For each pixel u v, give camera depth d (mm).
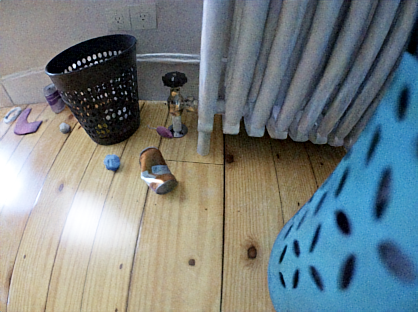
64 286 286
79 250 346
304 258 202
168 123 612
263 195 468
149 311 287
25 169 461
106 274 324
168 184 433
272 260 332
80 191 440
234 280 339
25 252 309
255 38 267
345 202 150
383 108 123
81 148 530
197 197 458
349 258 141
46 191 426
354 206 132
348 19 207
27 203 393
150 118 624
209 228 411
